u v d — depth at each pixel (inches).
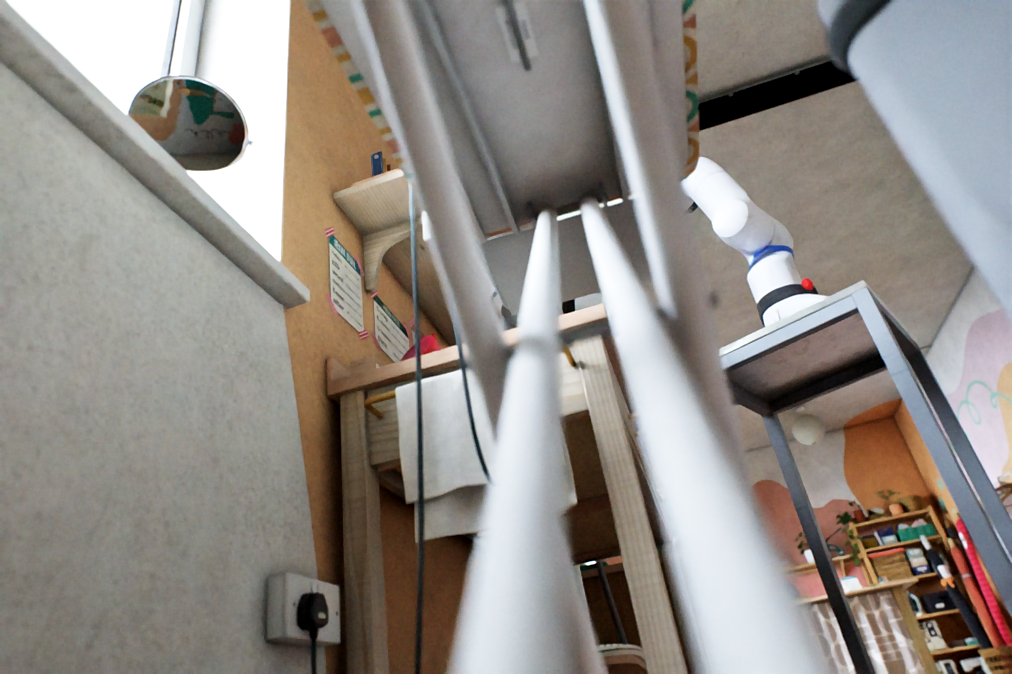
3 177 28.31
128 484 30.23
